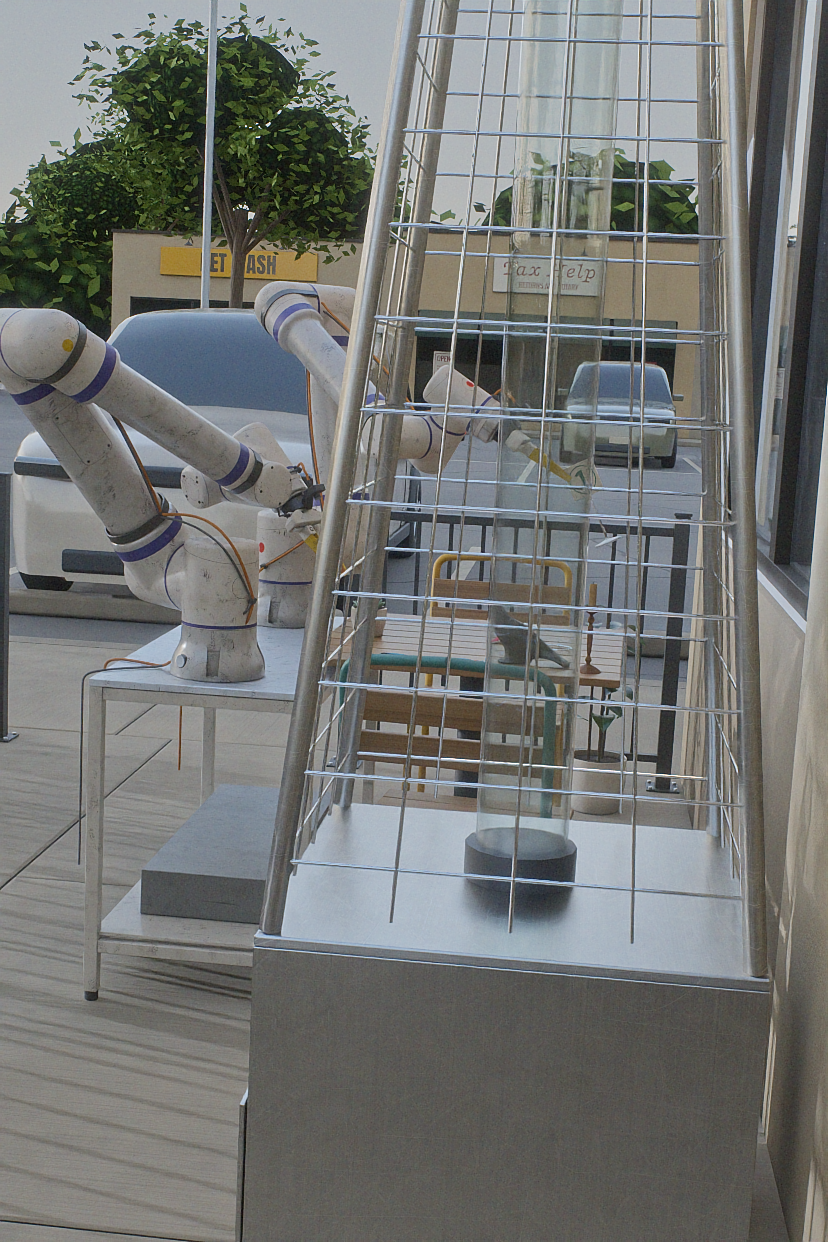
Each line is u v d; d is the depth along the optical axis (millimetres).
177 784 5056
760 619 3458
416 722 2902
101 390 3031
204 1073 3016
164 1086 2953
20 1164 2644
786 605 3292
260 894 3394
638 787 5311
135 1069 3018
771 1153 2780
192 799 4893
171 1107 2872
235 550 3216
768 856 3074
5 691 5513
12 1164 2642
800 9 4652
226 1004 3345
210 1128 2801
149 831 4540
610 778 4915
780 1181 2658
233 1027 3231
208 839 3655
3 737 5526
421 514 5245
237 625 3260
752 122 4760
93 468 3208
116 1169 2643
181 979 3468
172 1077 2992
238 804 3957
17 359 2982
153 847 4393
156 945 3297
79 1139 2738
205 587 3237
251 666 3277
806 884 2591
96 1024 3212
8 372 3062
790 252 5041
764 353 4806
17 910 3844
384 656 2855
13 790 4894
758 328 4790
